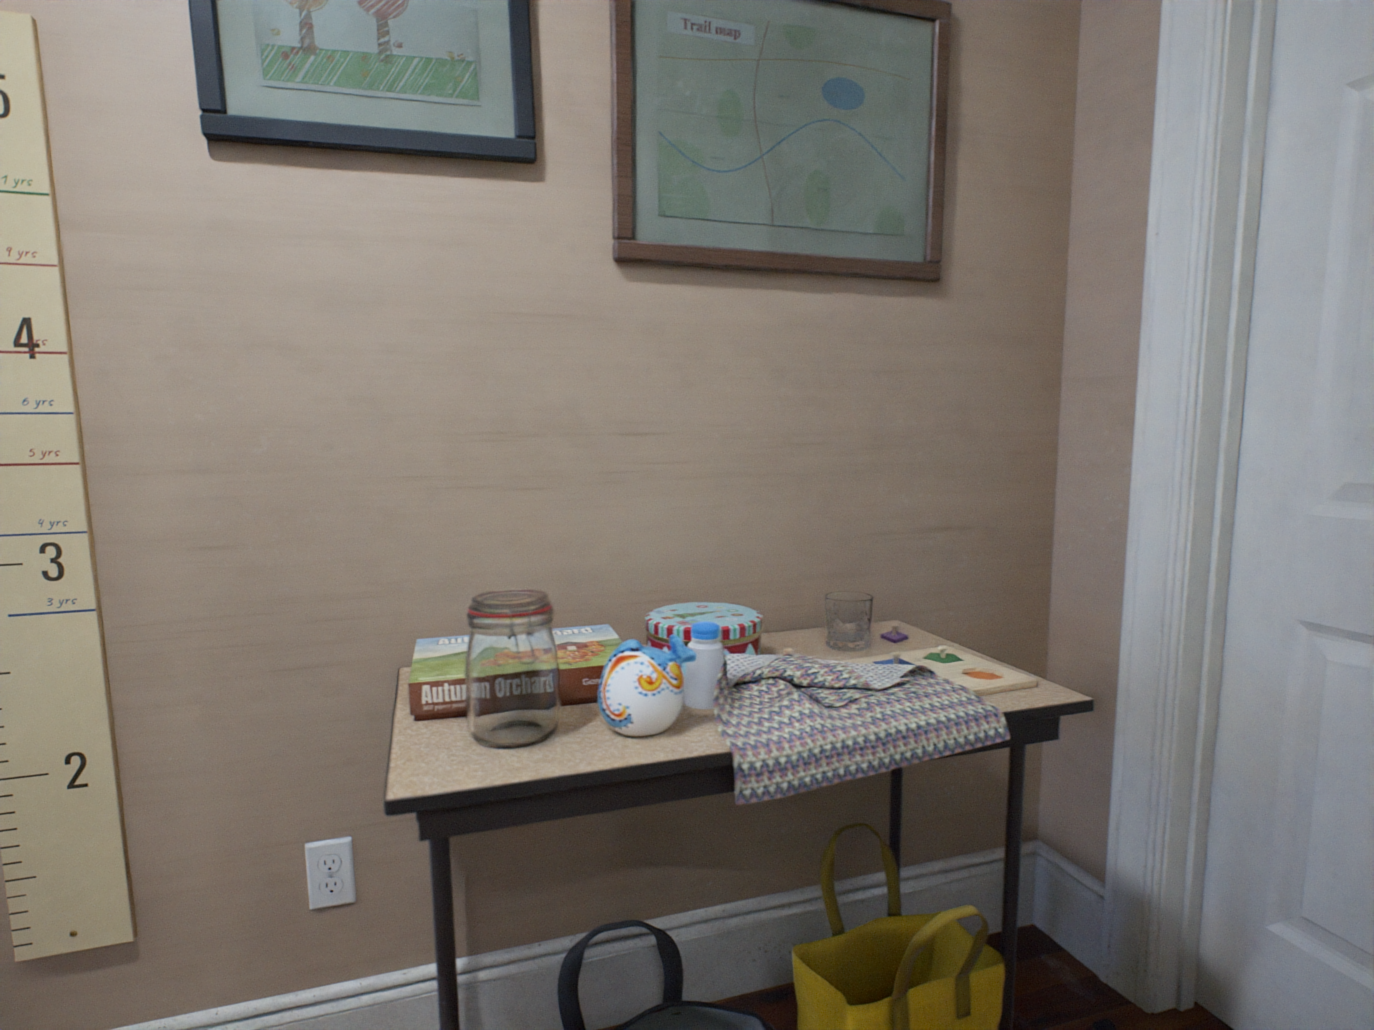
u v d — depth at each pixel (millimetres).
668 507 1396
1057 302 1596
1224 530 1372
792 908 1561
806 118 1374
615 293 1323
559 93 1257
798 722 983
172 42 1094
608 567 1376
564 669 1068
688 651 984
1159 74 1355
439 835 861
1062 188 1567
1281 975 1339
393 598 1273
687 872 1495
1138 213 1432
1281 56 1267
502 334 1275
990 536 1615
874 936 1283
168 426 1148
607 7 1264
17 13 1026
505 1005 1397
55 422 1091
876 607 1553
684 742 951
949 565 1593
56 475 1099
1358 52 1165
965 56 1467
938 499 1566
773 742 943
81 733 1146
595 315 1317
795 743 947
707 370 1388
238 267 1151
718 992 1528
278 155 1149
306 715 1253
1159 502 1402
